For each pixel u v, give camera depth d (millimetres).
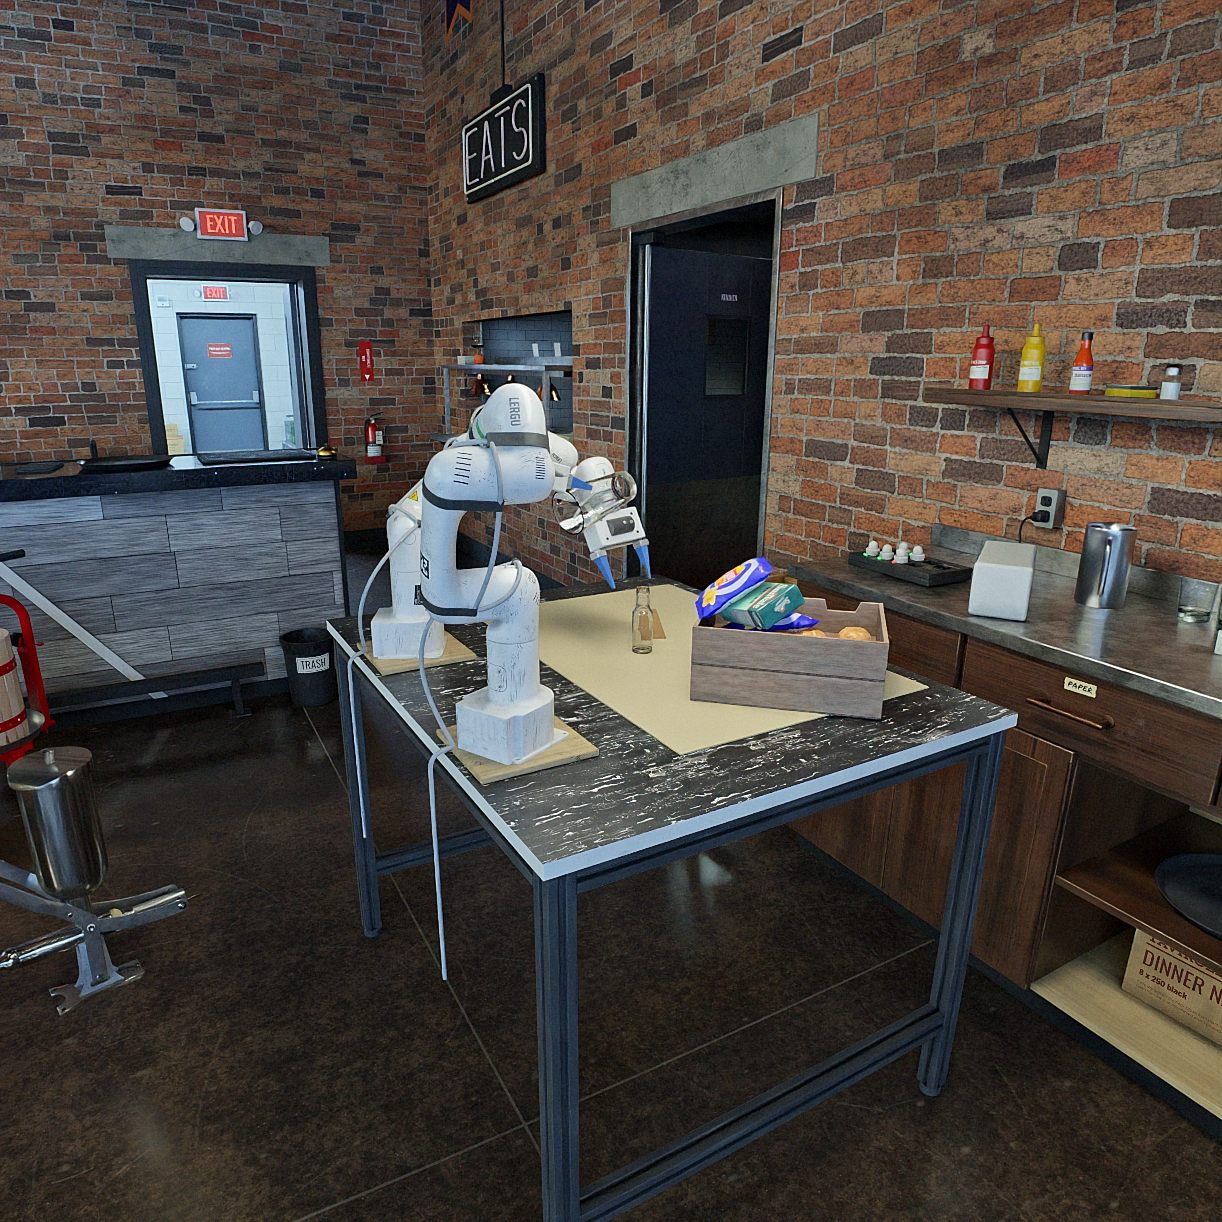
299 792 2973
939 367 2583
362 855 2148
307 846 2641
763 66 3056
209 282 10687
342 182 6101
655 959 2156
